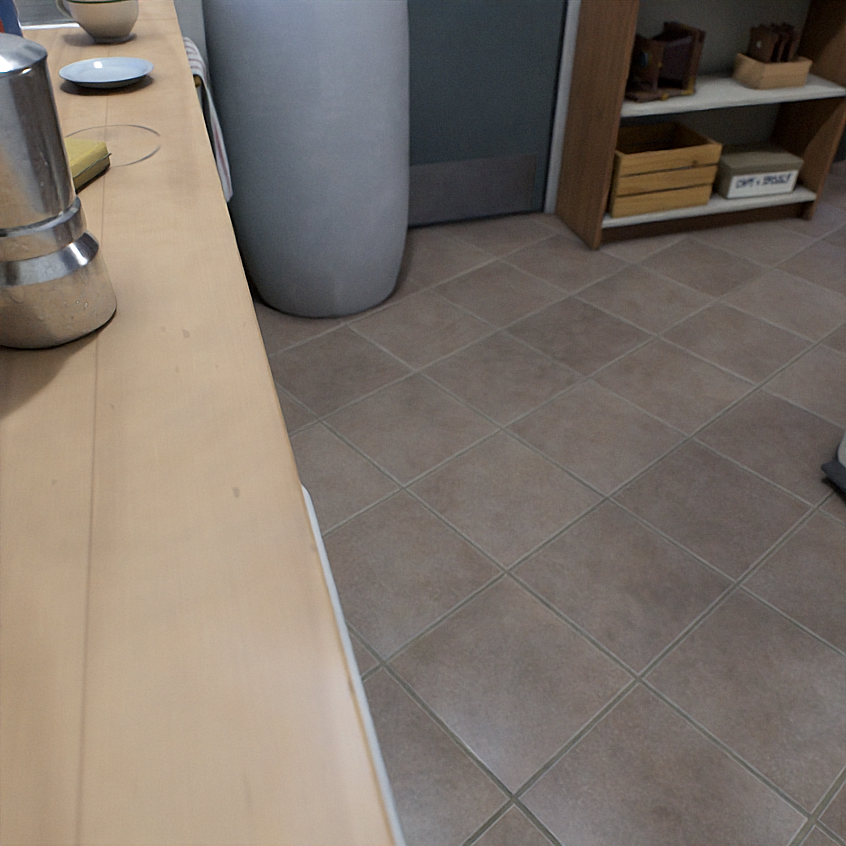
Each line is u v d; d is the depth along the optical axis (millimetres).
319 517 1582
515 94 2464
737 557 1504
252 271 2173
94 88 839
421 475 1683
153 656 284
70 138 648
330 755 255
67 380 418
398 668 1308
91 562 319
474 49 2341
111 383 416
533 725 1229
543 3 2318
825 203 2836
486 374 1980
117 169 656
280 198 1929
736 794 1145
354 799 244
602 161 2369
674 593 1435
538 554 1508
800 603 1419
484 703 1258
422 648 1339
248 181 1944
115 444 377
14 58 366
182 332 456
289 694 272
